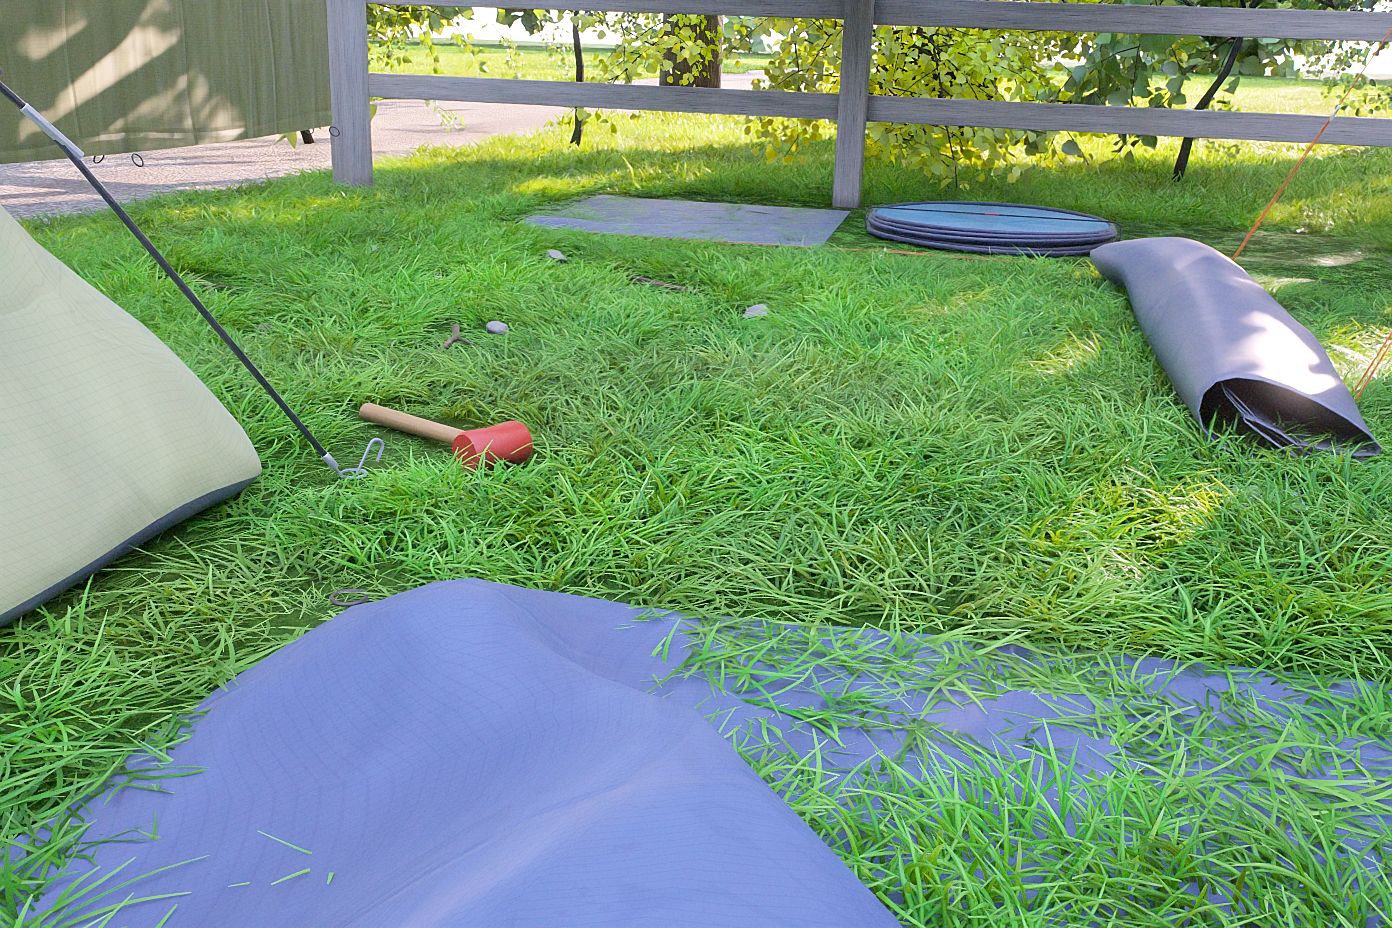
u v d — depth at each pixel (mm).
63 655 1166
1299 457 1774
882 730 1098
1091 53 5043
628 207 4386
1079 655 1210
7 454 1236
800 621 1281
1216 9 4249
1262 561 1497
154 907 836
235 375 2114
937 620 1277
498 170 5113
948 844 924
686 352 2224
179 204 3812
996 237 3629
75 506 1278
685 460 1626
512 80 4861
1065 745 1087
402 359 2136
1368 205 4512
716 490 1598
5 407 1254
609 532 1446
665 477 1651
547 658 987
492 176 4679
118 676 1126
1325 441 1872
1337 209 4753
